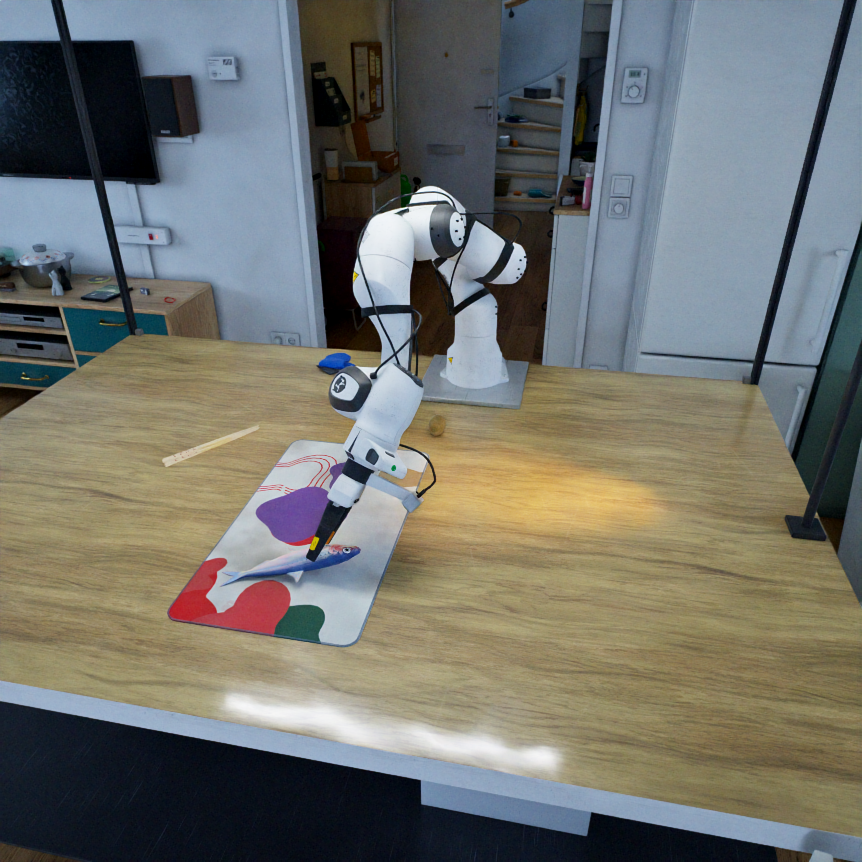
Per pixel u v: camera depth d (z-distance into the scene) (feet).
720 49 6.481
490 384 6.083
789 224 5.549
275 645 3.577
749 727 3.146
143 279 11.276
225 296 11.264
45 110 10.105
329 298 14.261
